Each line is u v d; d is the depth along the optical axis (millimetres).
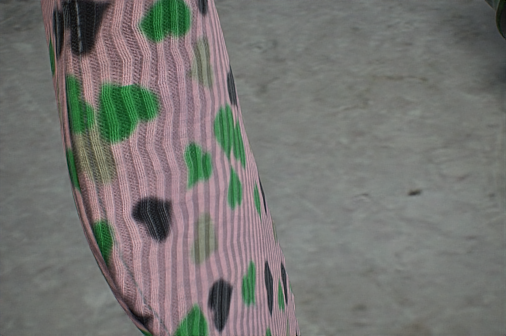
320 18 933
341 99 856
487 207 761
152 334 349
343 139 823
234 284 372
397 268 730
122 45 337
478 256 731
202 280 358
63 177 822
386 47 897
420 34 905
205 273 358
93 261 759
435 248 739
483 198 768
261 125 843
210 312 362
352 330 697
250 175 387
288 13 942
